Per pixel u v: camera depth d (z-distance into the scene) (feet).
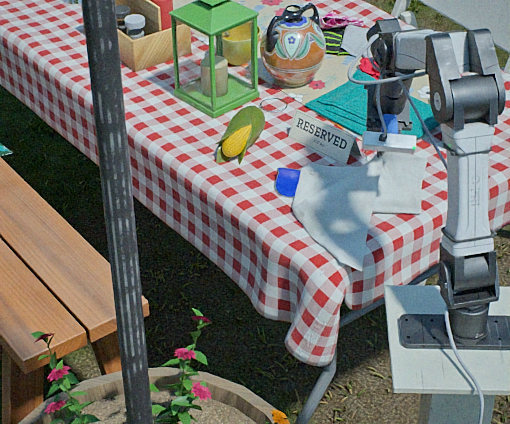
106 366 7.886
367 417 8.480
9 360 7.297
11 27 8.462
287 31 7.424
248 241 6.530
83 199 10.879
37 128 11.971
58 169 11.317
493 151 6.994
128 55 7.879
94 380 6.886
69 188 11.037
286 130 7.234
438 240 6.572
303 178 6.635
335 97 7.491
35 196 8.339
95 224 10.542
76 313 7.251
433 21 13.931
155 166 7.142
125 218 5.073
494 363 5.450
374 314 9.443
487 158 5.181
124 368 5.636
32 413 6.665
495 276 5.388
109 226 5.110
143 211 10.703
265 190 6.678
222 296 9.661
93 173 11.249
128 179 4.981
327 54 8.057
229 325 9.354
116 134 4.808
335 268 6.077
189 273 9.924
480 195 5.229
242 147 6.894
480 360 5.469
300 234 6.306
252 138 6.954
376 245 6.223
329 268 6.071
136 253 5.245
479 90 5.049
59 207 10.775
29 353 6.947
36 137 11.822
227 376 8.860
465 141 5.115
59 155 11.530
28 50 8.192
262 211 6.481
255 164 6.912
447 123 5.144
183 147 7.061
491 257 5.345
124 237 5.131
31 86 8.365
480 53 5.095
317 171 6.713
